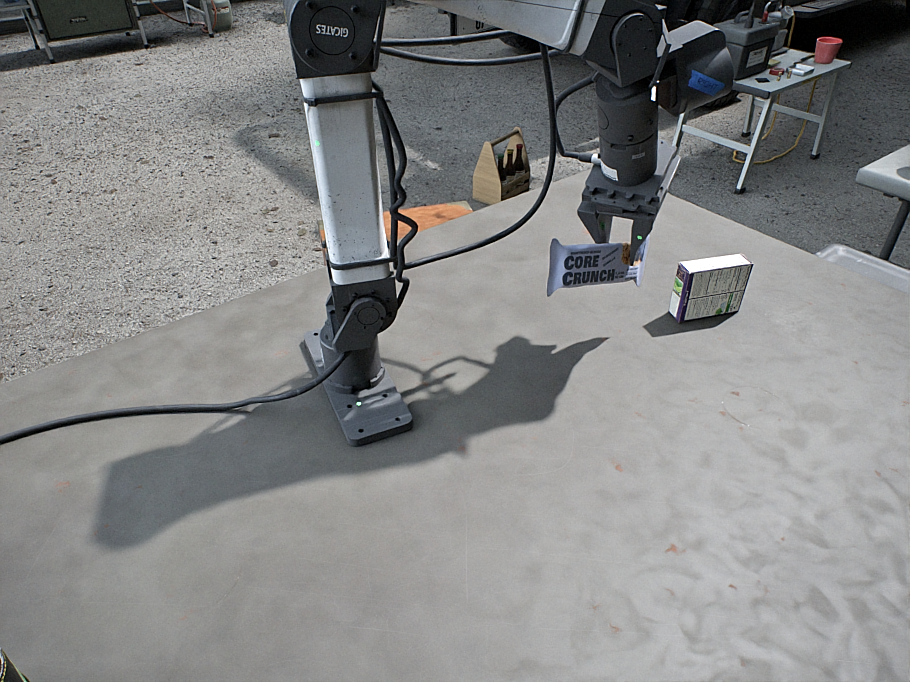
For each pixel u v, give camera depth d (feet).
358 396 2.423
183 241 9.749
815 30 18.400
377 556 1.941
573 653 1.714
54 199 10.843
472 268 3.167
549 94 2.198
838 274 3.088
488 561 1.924
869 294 2.959
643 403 2.431
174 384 2.540
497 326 2.806
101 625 1.790
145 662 1.711
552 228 3.463
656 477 2.161
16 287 8.832
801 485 2.131
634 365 2.598
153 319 8.244
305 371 2.591
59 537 2.009
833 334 2.738
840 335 2.733
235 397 2.480
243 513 2.067
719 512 2.052
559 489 2.126
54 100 14.577
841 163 11.608
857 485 2.130
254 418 2.392
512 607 1.813
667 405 2.422
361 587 1.865
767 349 2.667
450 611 1.806
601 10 1.854
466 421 2.368
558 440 2.292
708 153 12.035
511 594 1.843
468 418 2.380
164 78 15.763
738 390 2.481
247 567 1.919
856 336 2.726
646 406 2.419
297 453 2.258
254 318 2.869
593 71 15.895
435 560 1.929
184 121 13.562
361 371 2.399
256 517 2.055
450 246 3.331
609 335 2.749
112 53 17.397
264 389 2.512
